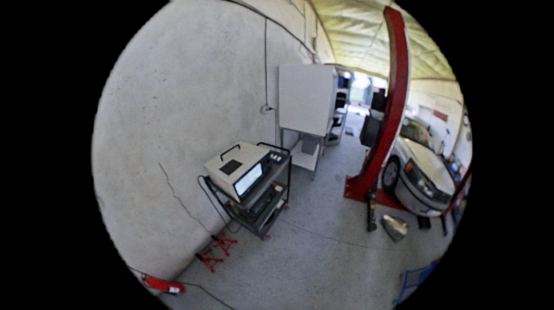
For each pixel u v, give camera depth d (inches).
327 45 128.58
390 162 59.90
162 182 18.60
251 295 19.23
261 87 43.93
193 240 28.44
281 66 44.74
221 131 34.25
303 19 45.43
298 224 49.09
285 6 25.96
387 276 14.08
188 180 26.68
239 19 17.68
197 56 16.53
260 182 30.31
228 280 23.46
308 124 55.24
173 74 13.73
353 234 40.74
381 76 229.24
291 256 35.85
